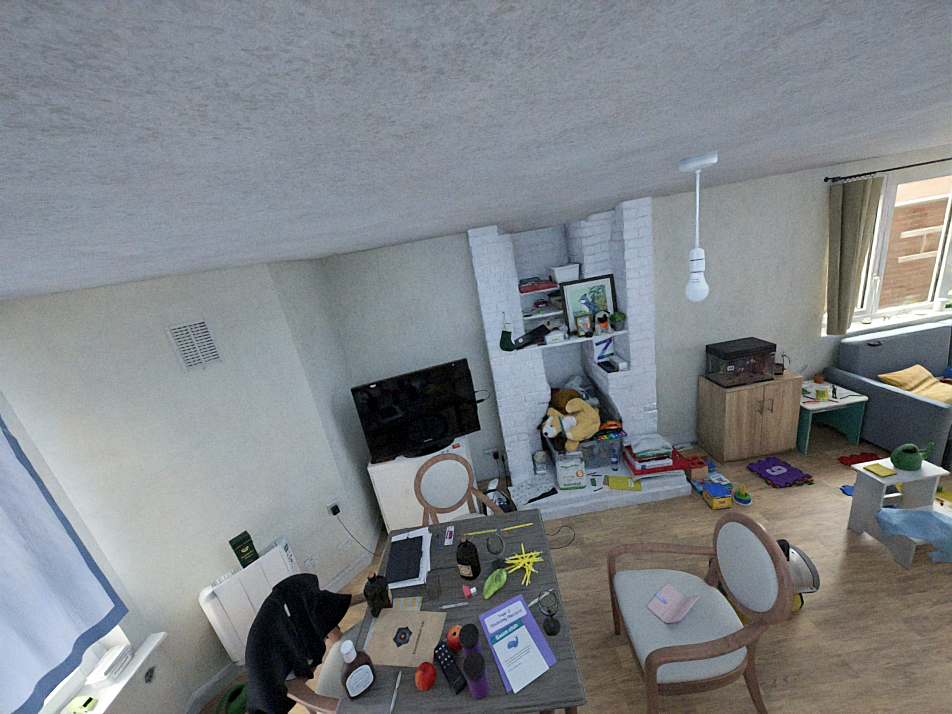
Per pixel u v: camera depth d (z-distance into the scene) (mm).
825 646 1789
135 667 1674
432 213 1113
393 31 197
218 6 158
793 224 2956
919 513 2045
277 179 440
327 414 2535
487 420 3350
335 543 2567
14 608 1292
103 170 315
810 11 261
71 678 1577
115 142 267
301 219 772
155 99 221
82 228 505
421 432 2751
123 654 1678
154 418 1786
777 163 1645
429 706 1233
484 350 3146
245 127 282
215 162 345
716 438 3155
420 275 2929
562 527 2796
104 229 535
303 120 288
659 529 2621
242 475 2095
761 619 1396
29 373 1484
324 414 2490
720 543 1649
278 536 2271
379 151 403
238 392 2049
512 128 408
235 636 2043
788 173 2837
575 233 3003
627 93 362
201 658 2010
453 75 259
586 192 1352
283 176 432
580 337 2896
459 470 2431
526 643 1362
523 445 3105
